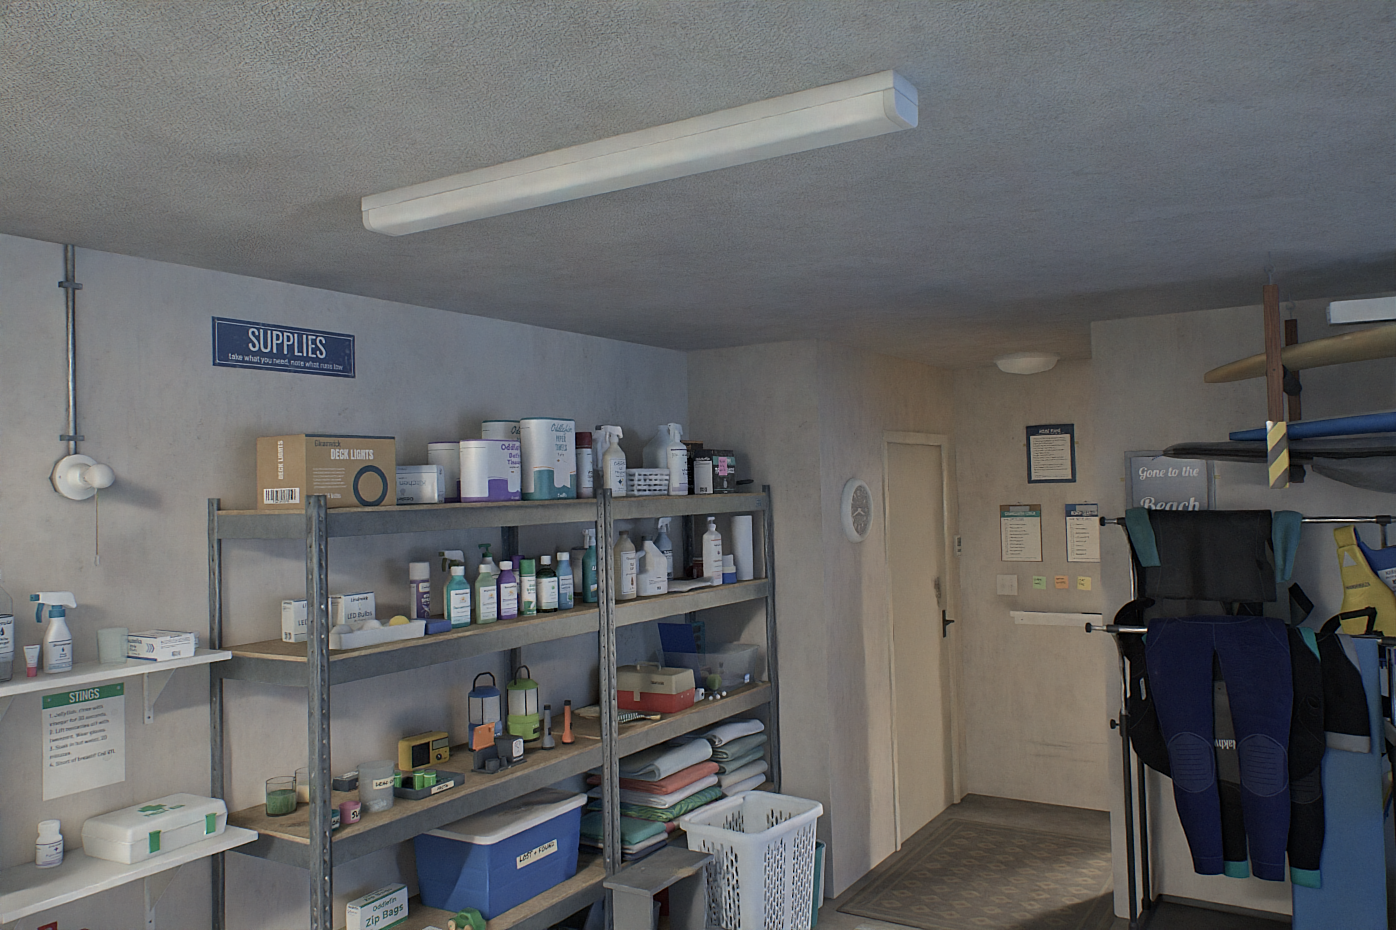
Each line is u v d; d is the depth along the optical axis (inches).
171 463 115.22
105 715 108.22
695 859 148.97
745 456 195.61
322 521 109.78
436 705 145.82
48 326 105.17
